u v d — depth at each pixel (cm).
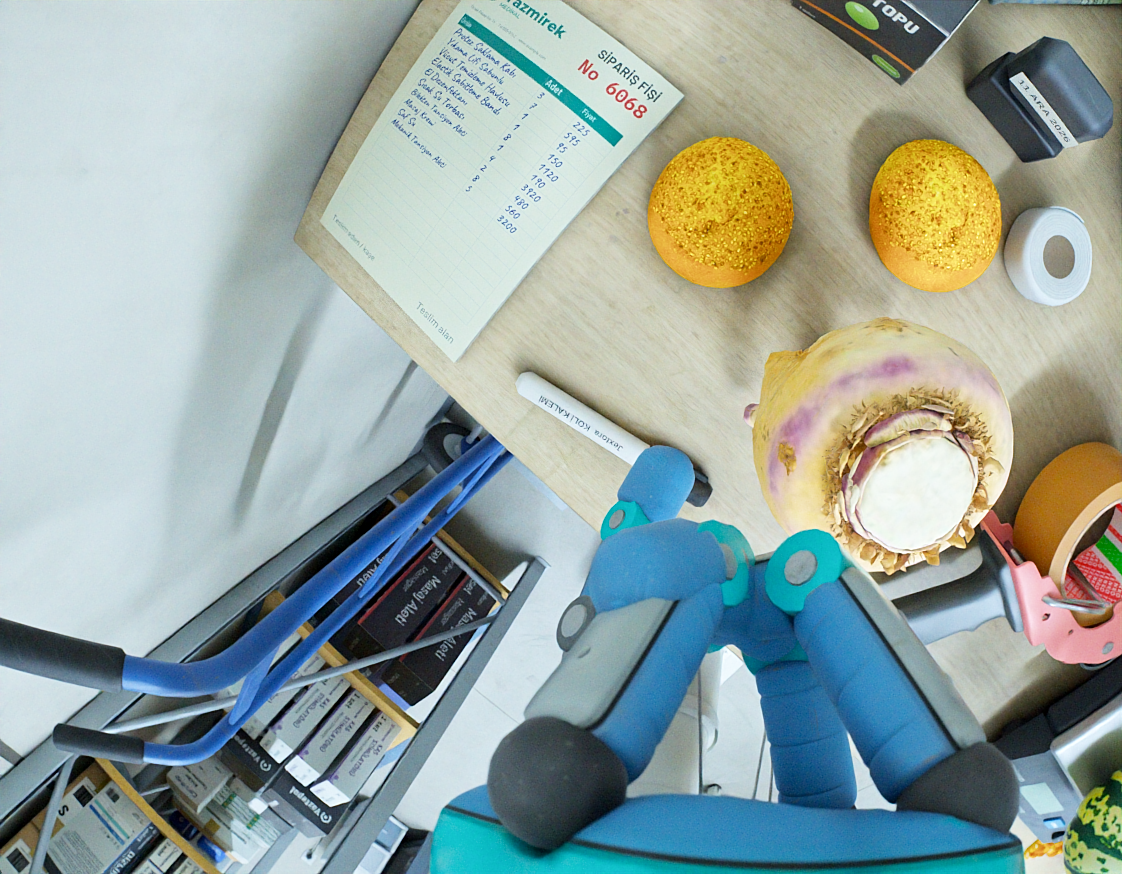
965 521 12.5
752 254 21.9
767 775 152.3
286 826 105.4
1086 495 17.8
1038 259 17.4
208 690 28.7
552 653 158.5
